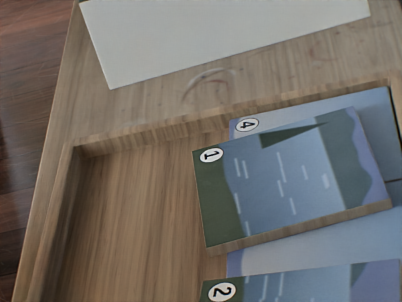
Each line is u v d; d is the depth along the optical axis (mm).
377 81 660
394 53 715
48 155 739
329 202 572
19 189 1073
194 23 761
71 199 670
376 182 574
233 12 758
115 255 613
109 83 784
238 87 738
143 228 626
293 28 766
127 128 697
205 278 574
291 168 606
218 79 755
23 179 1086
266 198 591
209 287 545
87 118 764
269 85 728
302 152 615
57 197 656
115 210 649
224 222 584
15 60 1312
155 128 689
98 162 697
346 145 609
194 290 569
